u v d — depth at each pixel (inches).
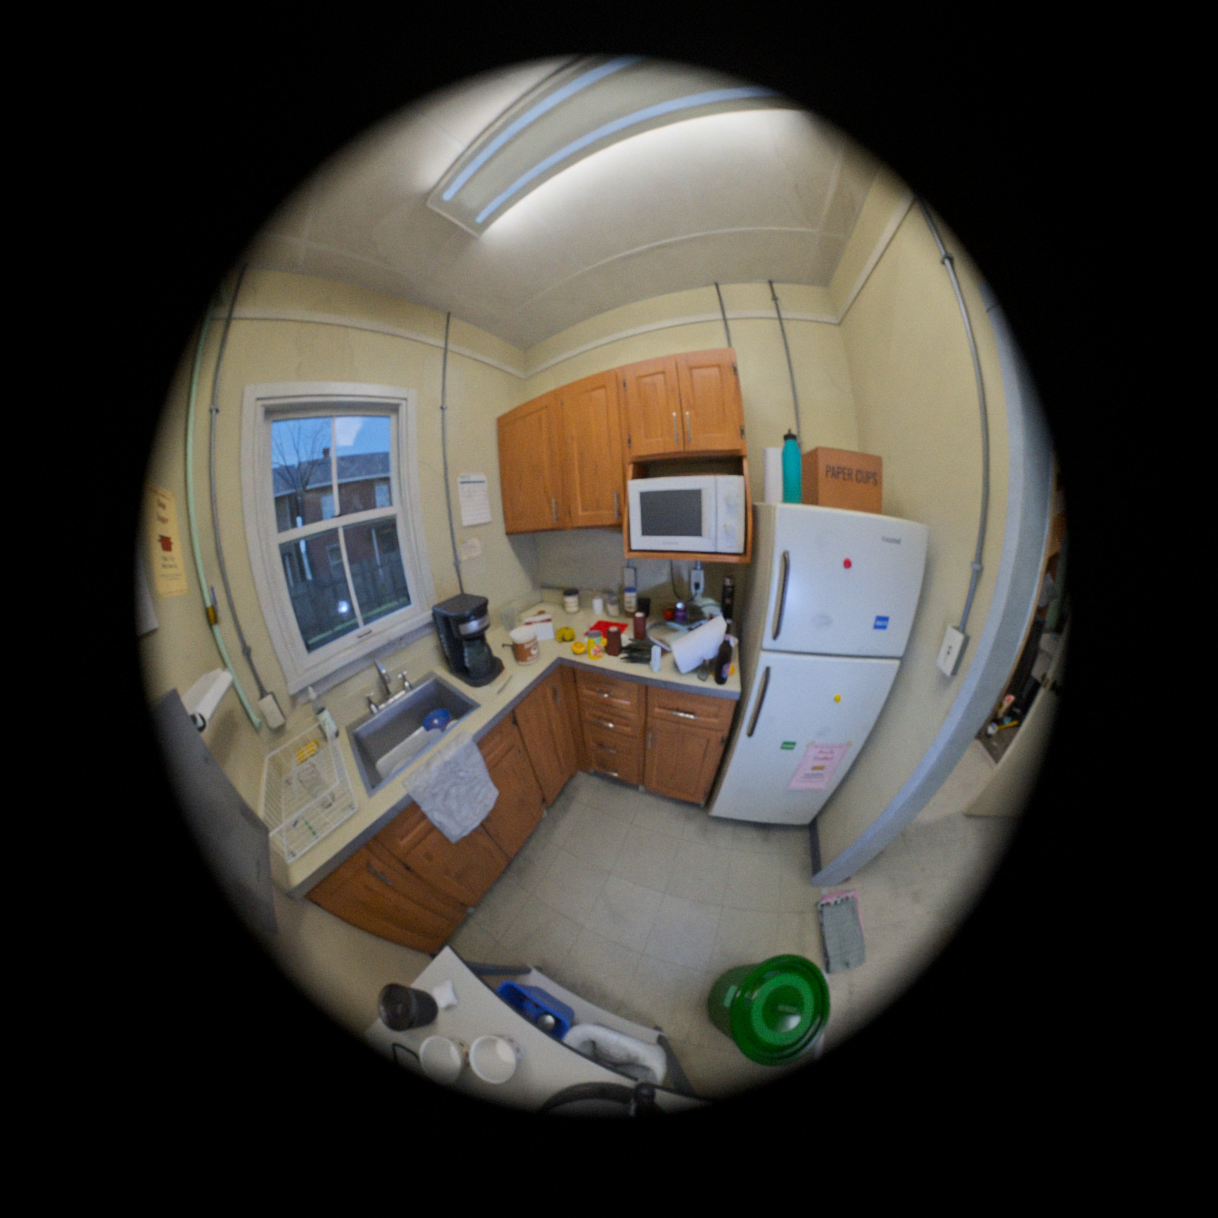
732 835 35.14
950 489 8.15
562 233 19.22
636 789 51.36
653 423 36.64
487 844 27.48
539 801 42.36
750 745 30.19
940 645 10.44
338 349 15.08
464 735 26.45
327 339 12.52
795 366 29.46
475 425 46.70
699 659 34.45
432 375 33.63
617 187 11.04
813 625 22.56
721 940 16.34
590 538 62.47
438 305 27.36
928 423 9.20
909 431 13.14
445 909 16.53
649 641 44.14
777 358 30.73
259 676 10.90
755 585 34.17
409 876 14.55
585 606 68.00
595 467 43.63
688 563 52.85
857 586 18.70
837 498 22.71
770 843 30.21
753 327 30.40
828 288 17.46
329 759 16.59
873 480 18.88
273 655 13.59
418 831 17.65
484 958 14.10
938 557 11.38
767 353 31.34
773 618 24.96
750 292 27.09
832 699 22.60
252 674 9.82
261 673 11.30
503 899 25.84
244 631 9.30
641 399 36.37
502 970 8.74
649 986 11.63
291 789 9.41
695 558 36.30
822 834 23.64
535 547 71.41
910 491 15.63
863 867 14.30
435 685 38.10
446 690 36.69
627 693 41.81
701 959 14.24
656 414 35.92
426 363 31.48
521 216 14.37
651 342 41.18
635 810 46.00
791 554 22.27
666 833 39.50
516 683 37.95
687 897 25.69
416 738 32.42
